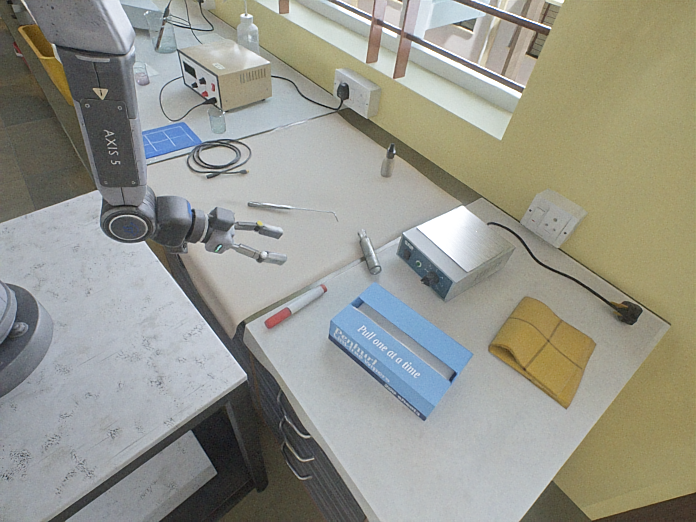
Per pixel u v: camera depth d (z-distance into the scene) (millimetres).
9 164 2076
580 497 1172
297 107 1238
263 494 1144
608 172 746
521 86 827
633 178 717
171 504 943
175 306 667
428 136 1067
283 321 687
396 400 606
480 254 741
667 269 733
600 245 815
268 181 961
